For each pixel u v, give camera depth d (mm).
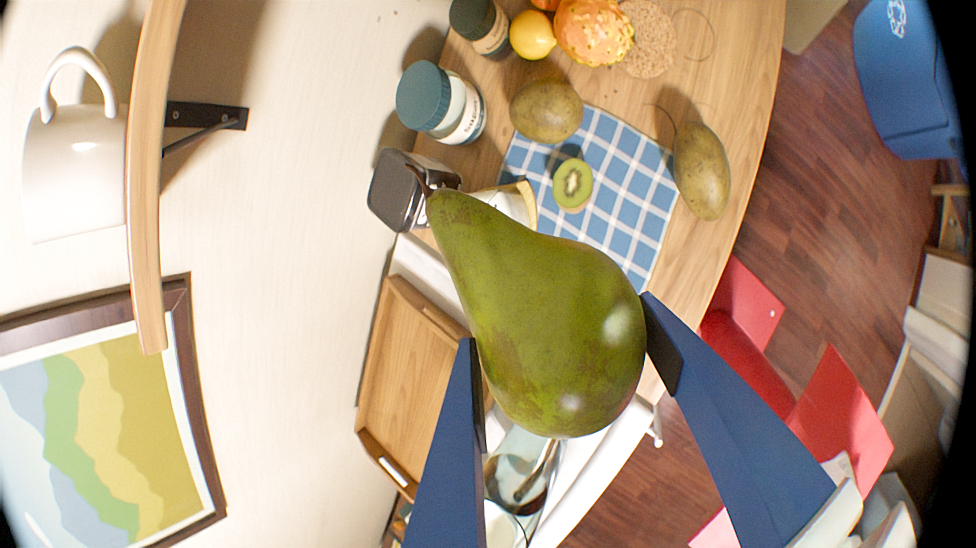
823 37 517
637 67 334
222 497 411
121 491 196
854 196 548
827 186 637
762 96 254
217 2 194
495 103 444
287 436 541
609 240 385
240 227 328
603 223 387
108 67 118
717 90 288
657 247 353
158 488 266
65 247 119
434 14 450
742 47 257
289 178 368
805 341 737
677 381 81
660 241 350
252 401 433
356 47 367
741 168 285
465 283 108
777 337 816
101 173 96
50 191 59
